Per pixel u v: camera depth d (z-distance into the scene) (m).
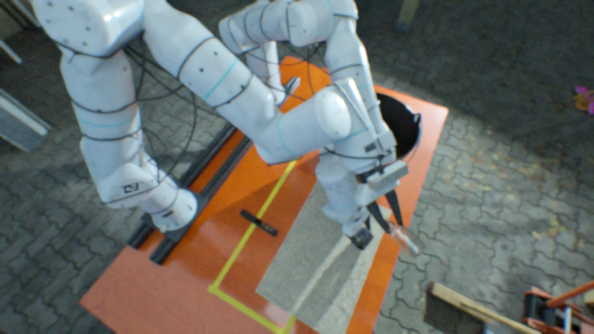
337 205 0.763
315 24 0.637
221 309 0.876
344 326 0.838
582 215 1.793
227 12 3.179
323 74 1.442
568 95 2.349
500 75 2.505
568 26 2.858
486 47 2.715
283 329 0.842
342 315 0.854
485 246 1.710
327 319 0.849
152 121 2.335
